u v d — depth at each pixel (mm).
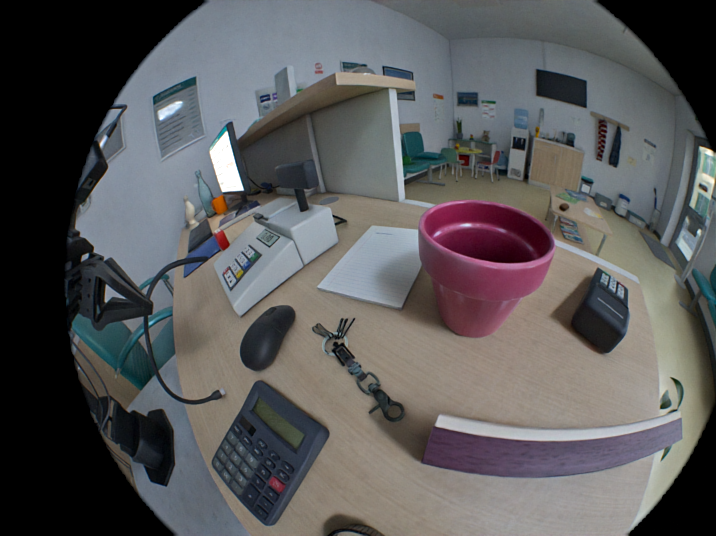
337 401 197
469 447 89
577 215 1206
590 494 69
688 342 504
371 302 300
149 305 96
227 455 120
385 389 206
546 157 2663
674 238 1358
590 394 156
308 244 367
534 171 2959
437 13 1338
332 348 248
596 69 1123
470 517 97
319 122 560
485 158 3759
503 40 1808
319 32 983
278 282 338
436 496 119
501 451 83
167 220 851
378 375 219
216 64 541
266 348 213
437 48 2252
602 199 2441
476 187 2936
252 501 88
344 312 292
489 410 176
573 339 216
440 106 3063
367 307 296
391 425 176
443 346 240
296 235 339
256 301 309
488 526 85
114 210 369
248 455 125
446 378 210
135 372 283
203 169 973
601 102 1524
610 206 2377
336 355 231
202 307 319
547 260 147
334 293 320
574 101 1865
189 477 121
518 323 250
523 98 2488
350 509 110
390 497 121
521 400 176
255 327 229
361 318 282
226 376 210
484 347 232
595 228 1079
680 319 697
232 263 341
